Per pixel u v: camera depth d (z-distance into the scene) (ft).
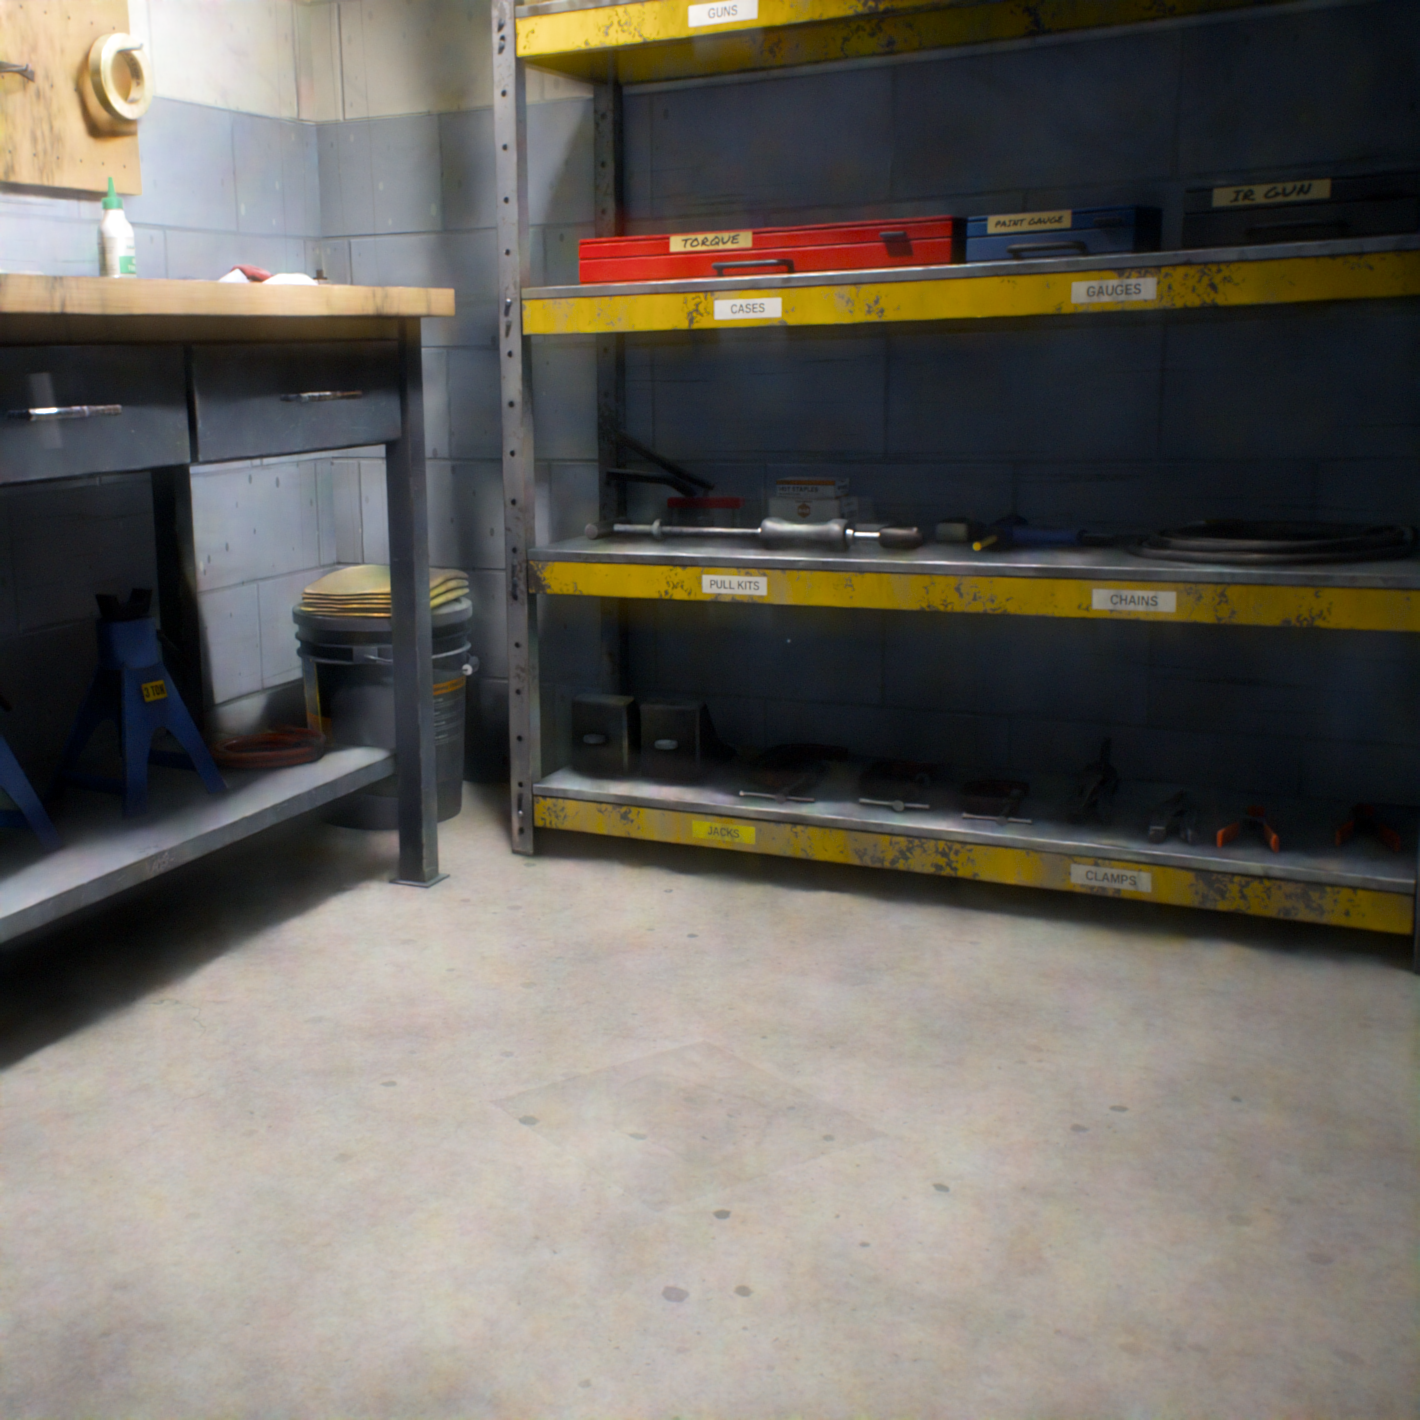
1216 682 9.020
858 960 7.836
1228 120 8.633
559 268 10.334
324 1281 5.314
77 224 9.143
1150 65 8.751
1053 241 8.222
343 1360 4.917
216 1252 5.504
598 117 9.935
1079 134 8.935
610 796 9.222
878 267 8.666
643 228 10.057
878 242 9.140
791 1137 6.154
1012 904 8.558
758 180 9.709
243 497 10.473
